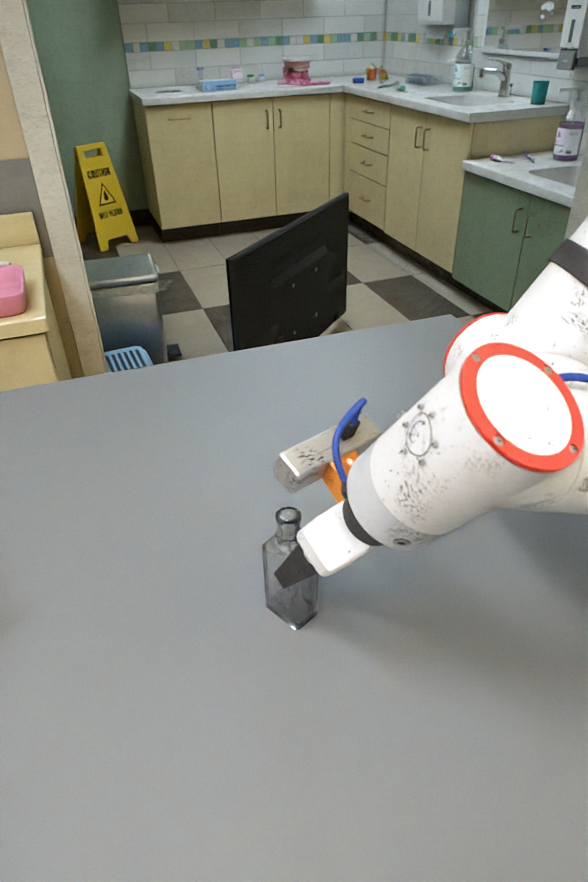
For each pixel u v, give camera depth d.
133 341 2.538
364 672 0.576
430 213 3.336
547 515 0.744
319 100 3.944
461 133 2.938
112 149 4.176
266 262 2.224
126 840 0.464
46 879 0.445
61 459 0.861
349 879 0.440
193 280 3.566
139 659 0.593
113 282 2.375
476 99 3.370
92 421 0.939
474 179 2.919
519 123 2.936
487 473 0.327
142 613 0.638
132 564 0.695
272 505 0.771
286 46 4.191
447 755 0.511
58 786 0.498
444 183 3.155
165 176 3.876
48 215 1.441
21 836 0.468
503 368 0.340
